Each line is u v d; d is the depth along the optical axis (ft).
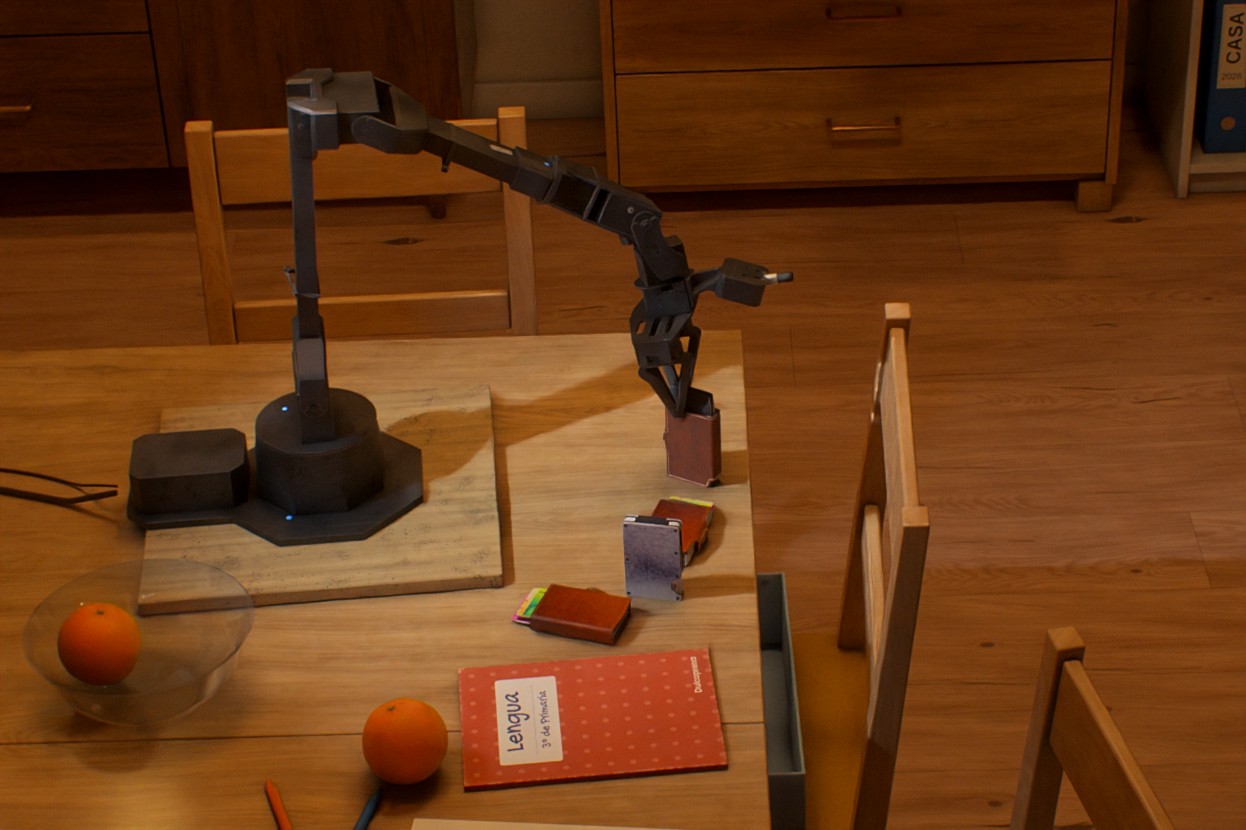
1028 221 15.730
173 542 8.846
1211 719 11.862
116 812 7.803
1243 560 12.851
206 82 15.293
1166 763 11.621
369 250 15.665
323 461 8.804
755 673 8.263
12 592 8.730
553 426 9.472
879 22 15.101
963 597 12.668
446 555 8.740
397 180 10.557
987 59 15.230
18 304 15.253
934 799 11.467
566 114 17.034
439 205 15.909
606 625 8.385
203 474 8.867
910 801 11.461
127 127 15.450
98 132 15.466
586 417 9.515
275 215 16.060
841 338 14.680
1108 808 7.256
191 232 15.912
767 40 15.155
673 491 9.109
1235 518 13.145
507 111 10.474
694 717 8.061
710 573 8.707
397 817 7.749
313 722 8.124
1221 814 11.335
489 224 15.891
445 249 15.649
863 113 15.405
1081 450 13.687
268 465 8.875
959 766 11.644
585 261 15.482
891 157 15.559
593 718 8.071
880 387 9.220
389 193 10.580
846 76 15.279
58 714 8.192
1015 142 15.514
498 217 15.959
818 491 13.445
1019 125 15.455
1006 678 12.146
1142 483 13.422
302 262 8.559
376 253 15.633
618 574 8.717
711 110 15.386
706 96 15.338
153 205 16.212
